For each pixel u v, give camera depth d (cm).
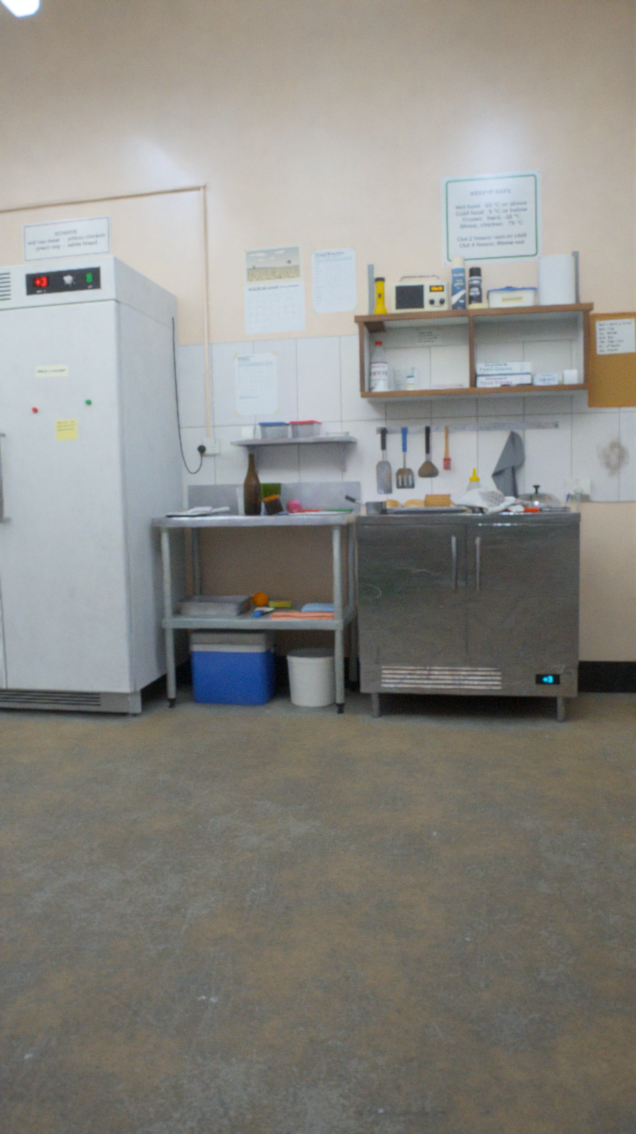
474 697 376.6
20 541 346.0
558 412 369.8
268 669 375.9
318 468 393.5
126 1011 149.6
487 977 158.2
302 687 366.9
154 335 370.1
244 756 299.4
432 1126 119.7
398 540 329.2
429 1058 135.1
